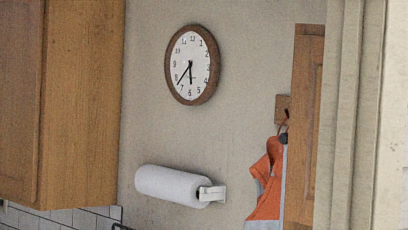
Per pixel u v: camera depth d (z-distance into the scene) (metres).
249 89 3.118
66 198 3.516
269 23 3.047
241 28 3.140
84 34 3.494
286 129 2.878
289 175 2.336
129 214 3.596
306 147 2.294
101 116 3.572
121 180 3.629
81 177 3.546
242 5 3.135
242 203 3.151
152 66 3.481
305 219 2.300
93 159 3.570
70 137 3.501
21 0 3.485
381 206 1.686
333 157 1.742
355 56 1.686
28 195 3.471
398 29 1.665
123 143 3.616
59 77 3.450
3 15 3.593
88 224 3.777
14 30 3.538
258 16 3.082
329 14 1.743
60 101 3.462
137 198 3.559
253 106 3.106
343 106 1.708
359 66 1.692
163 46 3.434
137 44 3.544
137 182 3.348
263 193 2.863
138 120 3.547
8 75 3.574
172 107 3.403
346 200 1.707
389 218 1.697
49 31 3.403
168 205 3.428
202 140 3.289
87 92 3.526
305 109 2.294
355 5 1.684
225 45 3.197
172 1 3.393
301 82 2.302
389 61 1.663
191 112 3.329
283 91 3.007
